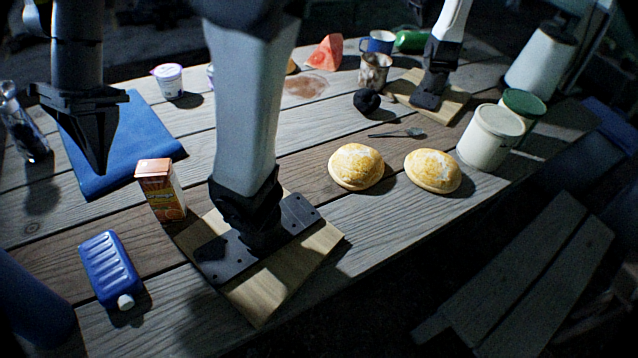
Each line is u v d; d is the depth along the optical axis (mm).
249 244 434
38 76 1982
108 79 2015
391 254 491
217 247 443
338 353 1024
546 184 1618
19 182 505
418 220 543
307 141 660
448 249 1357
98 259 401
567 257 861
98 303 388
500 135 573
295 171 596
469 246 1376
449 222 548
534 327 707
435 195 588
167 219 481
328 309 1127
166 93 698
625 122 1331
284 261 450
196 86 762
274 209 422
